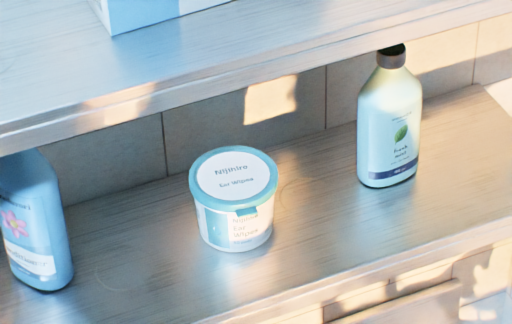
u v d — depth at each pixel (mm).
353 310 1668
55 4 1107
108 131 1310
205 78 1016
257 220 1258
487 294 1772
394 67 1261
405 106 1289
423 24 1078
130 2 1053
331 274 1237
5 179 1166
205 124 1359
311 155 1398
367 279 1261
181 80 1006
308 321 1643
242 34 1062
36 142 984
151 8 1067
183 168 1385
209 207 1239
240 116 1373
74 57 1044
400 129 1305
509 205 1325
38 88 1012
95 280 1258
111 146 1324
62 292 1246
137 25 1070
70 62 1038
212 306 1225
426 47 1426
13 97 1003
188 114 1340
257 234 1273
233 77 1026
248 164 1277
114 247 1293
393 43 1077
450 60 1454
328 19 1076
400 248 1280
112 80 1017
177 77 1002
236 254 1280
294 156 1397
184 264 1271
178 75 1002
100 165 1333
